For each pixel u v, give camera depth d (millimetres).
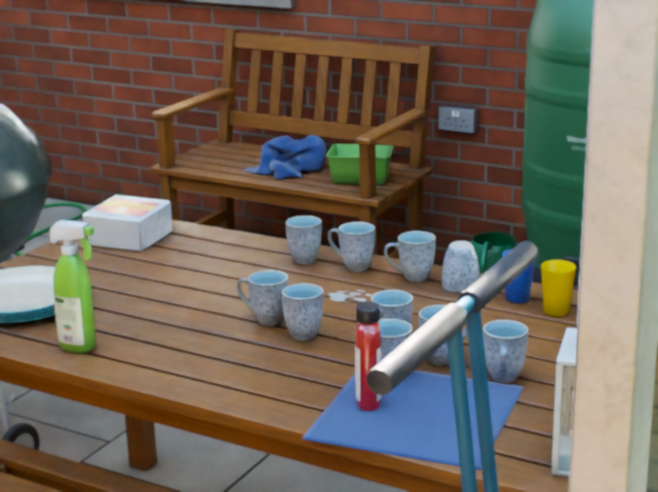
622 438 438
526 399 2271
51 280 2799
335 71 4926
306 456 2263
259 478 3445
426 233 2839
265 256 3005
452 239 4903
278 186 4514
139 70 5413
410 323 2478
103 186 5730
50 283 2796
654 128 400
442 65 4687
